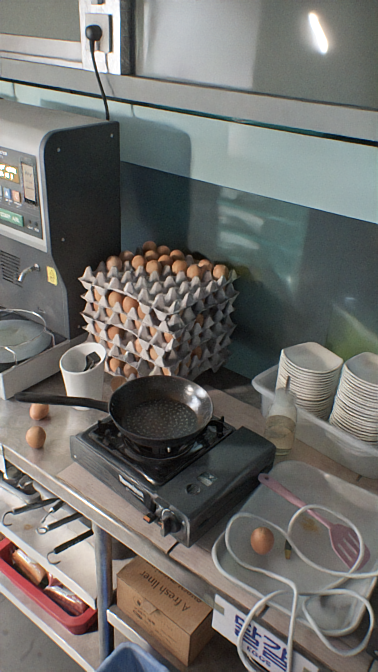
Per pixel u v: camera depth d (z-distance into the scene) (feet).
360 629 3.220
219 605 3.385
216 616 3.452
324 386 4.595
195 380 5.301
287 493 3.857
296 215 4.930
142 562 4.510
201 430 3.882
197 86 4.585
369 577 3.468
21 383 4.953
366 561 3.581
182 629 4.063
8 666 5.705
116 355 5.149
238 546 3.639
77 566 4.915
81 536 4.649
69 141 4.467
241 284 5.590
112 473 3.903
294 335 5.620
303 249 5.007
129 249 7.672
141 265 5.090
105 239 5.178
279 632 3.194
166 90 4.775
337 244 5.674
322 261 5.452
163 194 5.839
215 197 5.408
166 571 3.638
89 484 4.079
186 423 4.083
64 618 5.184
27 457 4.315
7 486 5.493
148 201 18.860
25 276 5.341
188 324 4.667
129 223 7.997
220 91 4.468
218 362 5.464
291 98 4.202
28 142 4.408
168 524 3.544
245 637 3.344
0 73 5.949
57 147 4.394
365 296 13.520
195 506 3.538
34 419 4.707
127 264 5.114
